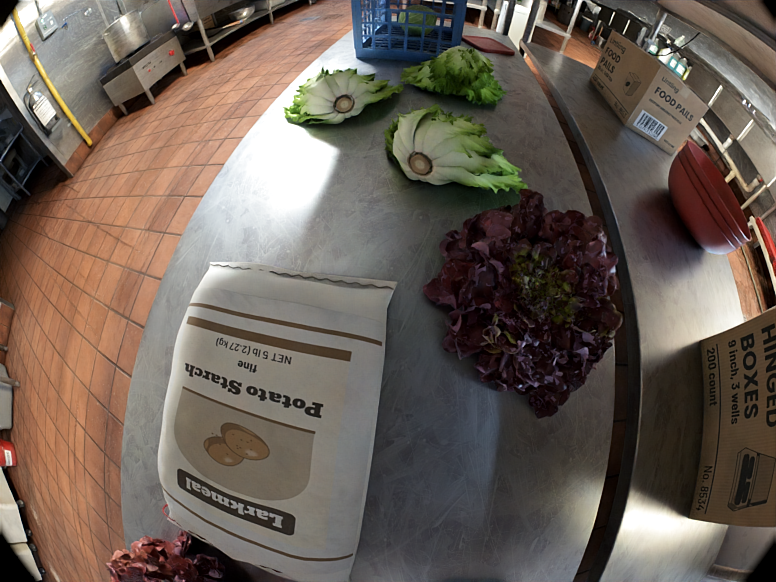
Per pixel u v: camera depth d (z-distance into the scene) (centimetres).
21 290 54.3
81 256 64.5
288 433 19.5
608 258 25.0
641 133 59.3
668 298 34.1
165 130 96.4
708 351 26.7
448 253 34.1
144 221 70.2
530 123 52.1
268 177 42.5
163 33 97.3
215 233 37.7
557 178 44.3
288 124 49.3
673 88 36.8
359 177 42.2
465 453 26.2
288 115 48.8
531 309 26.4
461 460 25.8
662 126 51.5
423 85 54.7
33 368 39.2
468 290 30.3
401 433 27.2
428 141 33.2
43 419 31.6
